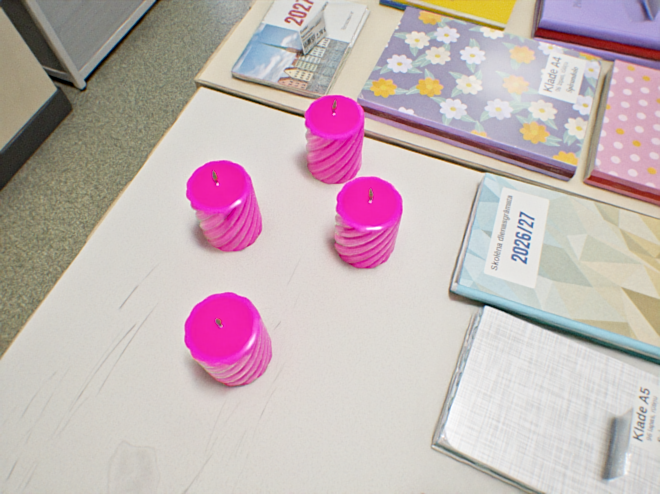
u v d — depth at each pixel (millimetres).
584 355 468
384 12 758
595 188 594
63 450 457
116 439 462
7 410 475
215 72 696
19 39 1217
